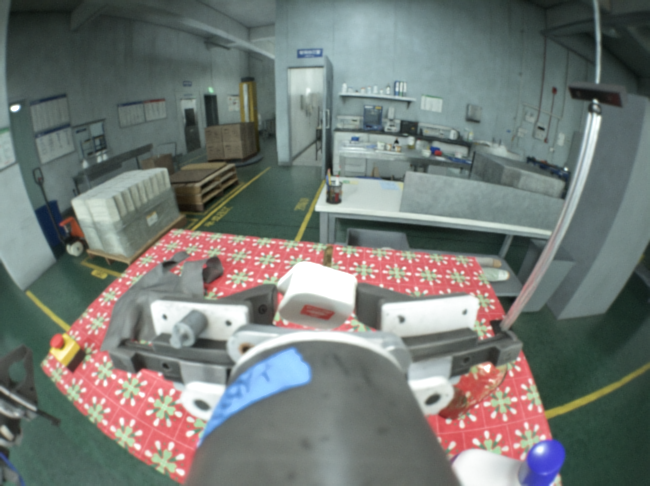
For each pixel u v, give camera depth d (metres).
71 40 1.830
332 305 0.129
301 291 0.122
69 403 0.650
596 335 1.060
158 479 0.532
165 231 2.248
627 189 0.685
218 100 8.274
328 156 4.269
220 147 4.856
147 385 0.335
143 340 0.425
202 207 2.905
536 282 0.372
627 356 0.755
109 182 1.959
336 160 4.152
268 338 0.062
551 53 2.516
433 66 3.418
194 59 6.094
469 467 0.140
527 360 1.083
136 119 4.574
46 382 0.667
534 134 3.548
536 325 1.312
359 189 1.326
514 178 0.944
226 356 0.073
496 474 0.115
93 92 3.002
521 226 0.995
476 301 0.084
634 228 0.775
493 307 0.537
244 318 0.079
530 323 1.340
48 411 0.522
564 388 0.823
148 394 0.319
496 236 2.492
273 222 2.667
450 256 0.749
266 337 0.062
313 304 0.129
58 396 0.643
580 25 1.323
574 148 3.331
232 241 0.809
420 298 0.090
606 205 0.885
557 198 0.872
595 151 0.936
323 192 1.270
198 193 2.814
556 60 2.554
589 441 0.451
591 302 1.176
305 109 5.903
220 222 2.661
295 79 4.606
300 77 4.968
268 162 5.234
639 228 0.758
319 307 0.131
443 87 3.596
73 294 1.412
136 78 4.101
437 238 2.423
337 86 3.918
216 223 2.639
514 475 0.097
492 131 3.820
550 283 1.250
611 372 0.736
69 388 0.256
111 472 0.454
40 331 0.961
